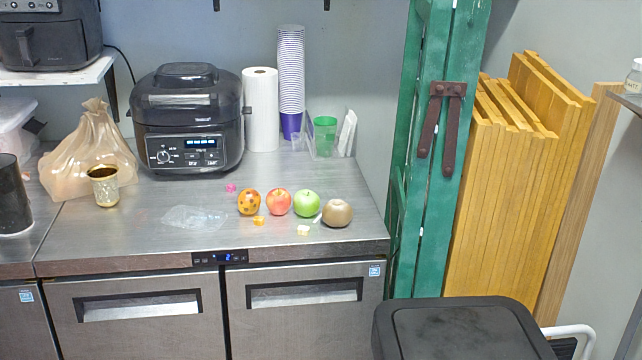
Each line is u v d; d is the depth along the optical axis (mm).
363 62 2093
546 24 1638
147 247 1403
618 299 1374
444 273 1530
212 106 1604
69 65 1622
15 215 1419
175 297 1495
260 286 1484
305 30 2003
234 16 1944
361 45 2060
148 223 1504
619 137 1341
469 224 1411
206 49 1985
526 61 1615
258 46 2007
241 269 1453
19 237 1431
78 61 1631
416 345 1012
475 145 1303
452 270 1484
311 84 2106
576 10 1488
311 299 1544
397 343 1017
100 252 1380
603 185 1411
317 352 1636
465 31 1180
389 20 2029
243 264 1472
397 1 2000
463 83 1214
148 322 1491
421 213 1389
